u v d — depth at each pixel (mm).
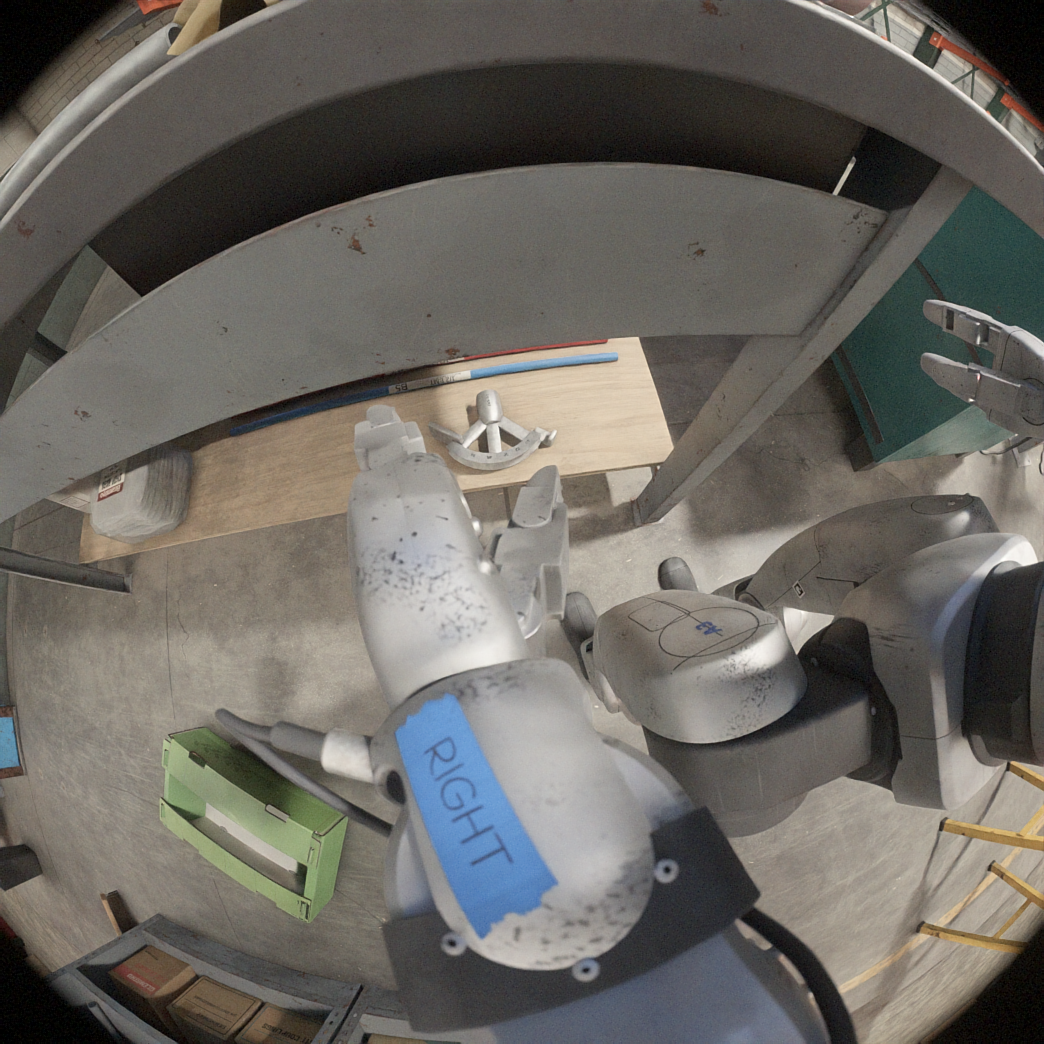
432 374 781
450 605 89
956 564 112
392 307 211
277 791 704
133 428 243
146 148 54
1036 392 119
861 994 410
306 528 928
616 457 716
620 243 184
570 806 51
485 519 908
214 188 120
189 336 181
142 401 218
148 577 925
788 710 142
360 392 783
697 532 874
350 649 852
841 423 921
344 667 843
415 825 54
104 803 732
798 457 903
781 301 227
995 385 149
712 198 150
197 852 709
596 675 472
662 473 697
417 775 59
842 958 502
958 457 863
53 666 864
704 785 149
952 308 186
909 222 124
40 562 597
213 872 693
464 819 51
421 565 93
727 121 122
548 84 110
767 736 137
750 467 904
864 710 124
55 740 786
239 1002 423
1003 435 634
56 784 733
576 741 62
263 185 131
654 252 190
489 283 206
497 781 55
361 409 772
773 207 150
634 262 198
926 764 90
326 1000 505
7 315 68
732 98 108
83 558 744
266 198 139
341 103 103
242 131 66
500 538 136
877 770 122
